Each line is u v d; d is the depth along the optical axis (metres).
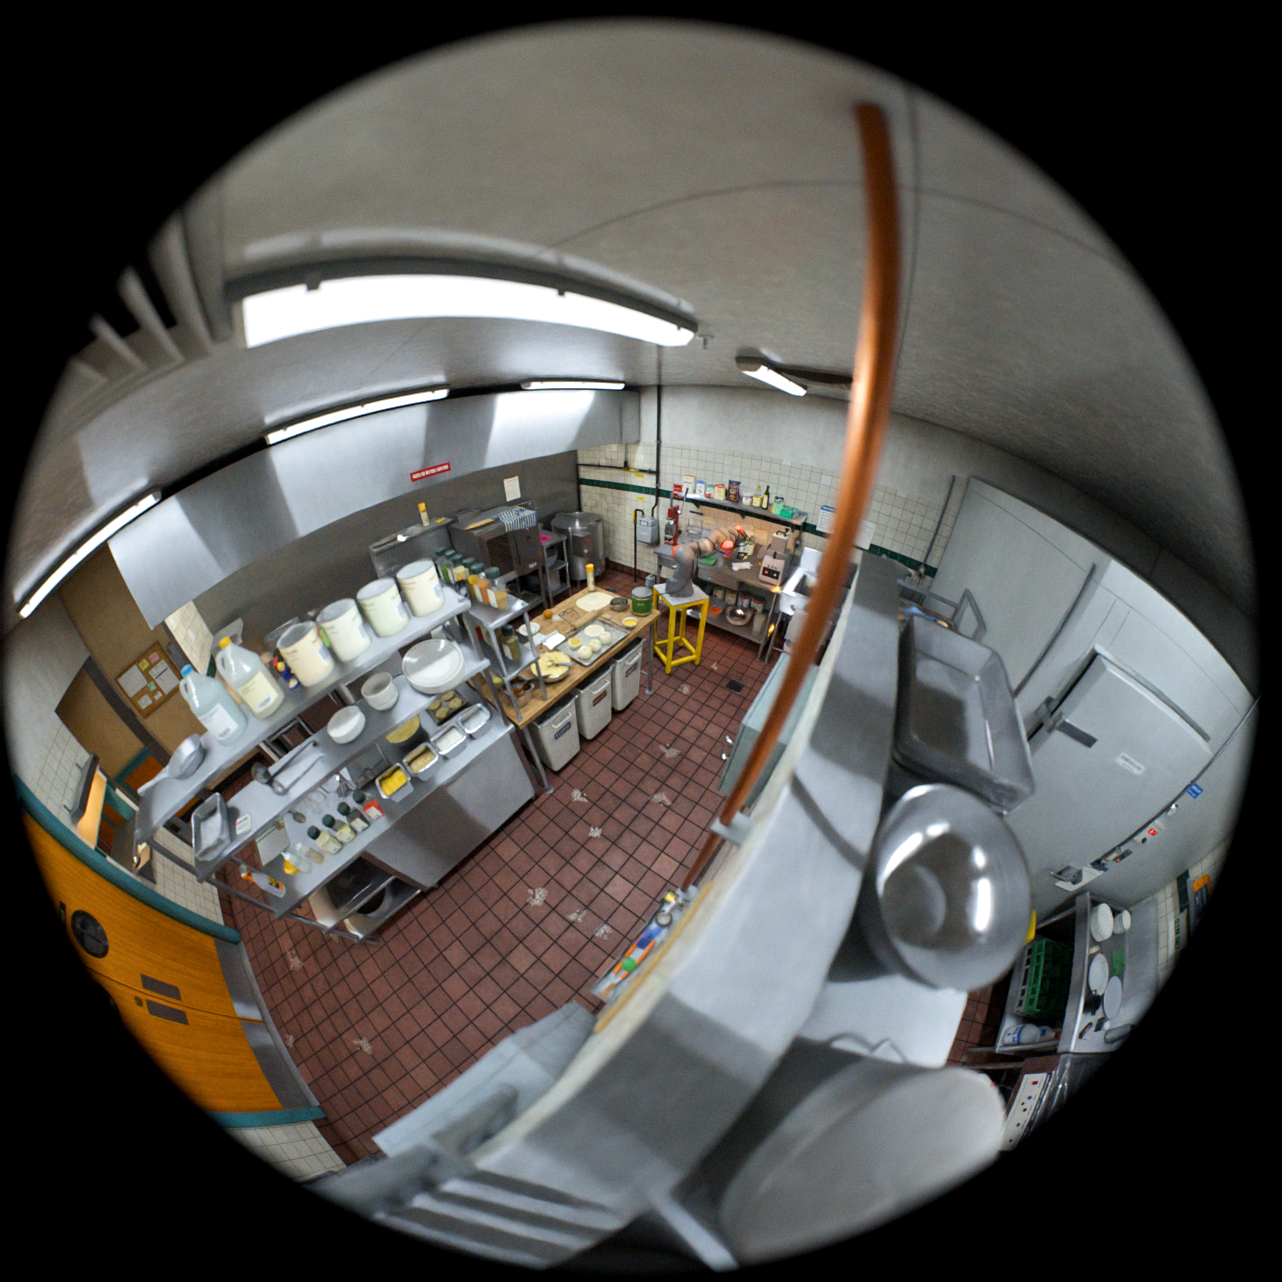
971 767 0.392
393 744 1.580
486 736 1.737
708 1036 0.172
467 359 1.095
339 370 0.667
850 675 0.520
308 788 0.903
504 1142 0.098
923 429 1.940
